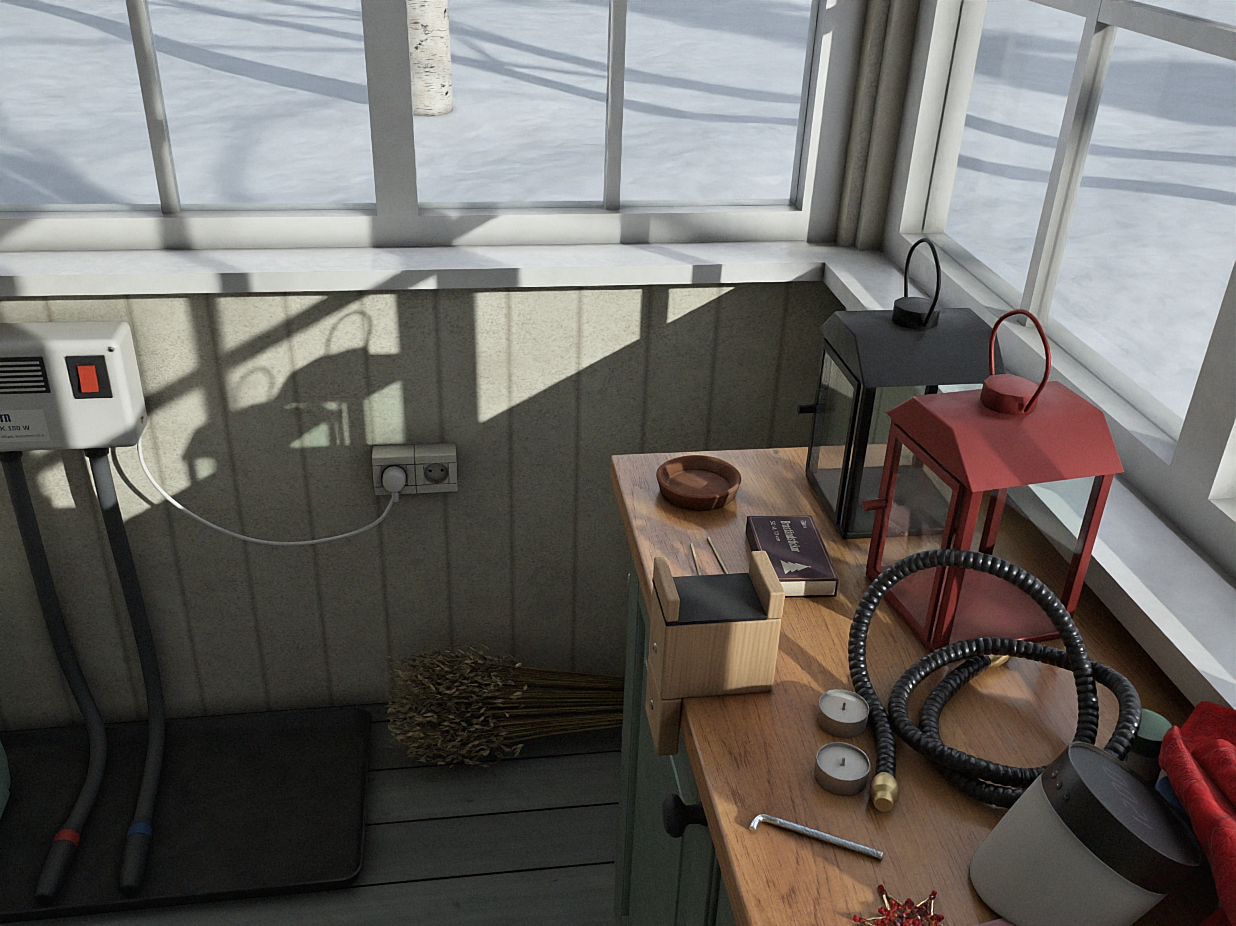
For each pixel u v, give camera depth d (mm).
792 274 1700
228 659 1981
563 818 1848
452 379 1781
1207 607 956
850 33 1643
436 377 1776
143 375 1707
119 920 1657
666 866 1138
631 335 1788
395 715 2048
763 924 726
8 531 1802
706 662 895
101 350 1572
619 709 1994
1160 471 1088
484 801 1875
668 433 1884
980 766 816
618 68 1642
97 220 1622
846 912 737
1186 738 840
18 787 1870
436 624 2008
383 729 2016
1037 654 915
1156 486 1095
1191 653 901
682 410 1867
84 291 1564
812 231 1783
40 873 1721
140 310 1659
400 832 1813
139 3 1516
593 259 1677
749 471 1239
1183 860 696
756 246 1753
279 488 1832
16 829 1794
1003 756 866
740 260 1693
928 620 960
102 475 1695
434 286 1630
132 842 1734
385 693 2067
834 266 1682
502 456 1861
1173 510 1071
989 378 937
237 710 2038
